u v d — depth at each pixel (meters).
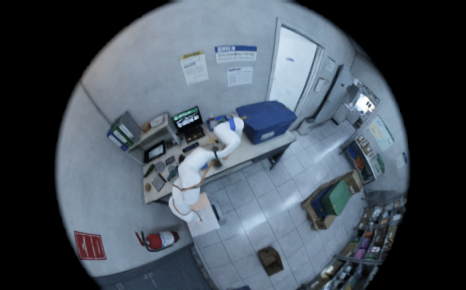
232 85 0.863
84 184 0.172
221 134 0.452
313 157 1.925
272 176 1.789
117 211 0.422
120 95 0.376
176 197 0.508
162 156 0.986
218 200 1.653
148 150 1.015
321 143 2.098
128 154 0.704
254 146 0.981
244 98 1.070
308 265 1.019
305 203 1.411
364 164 1.331
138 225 0.582
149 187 0.818
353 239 0.881
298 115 1.778
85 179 0.188
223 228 1.462
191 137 1.035
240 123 0.469
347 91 1.291
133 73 0.315
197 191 0.452
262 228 1.434
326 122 2.512
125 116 0.492
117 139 0.511
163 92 0.628
